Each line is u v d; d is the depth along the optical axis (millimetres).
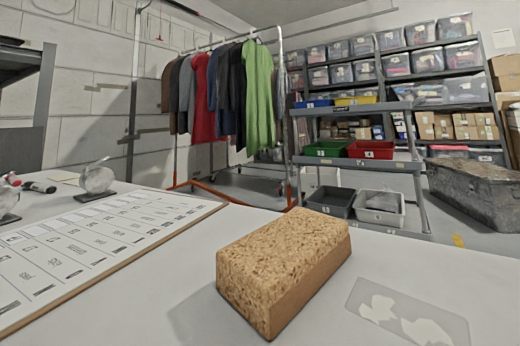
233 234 248
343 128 3706
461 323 132
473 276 167
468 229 1528
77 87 2087
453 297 150
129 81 2508
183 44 3238
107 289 175
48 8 1968
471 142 2648
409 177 2778
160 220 284
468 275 169
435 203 1975
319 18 4657
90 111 2153
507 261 181
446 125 2861
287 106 2637
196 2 3635
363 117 3977
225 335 132
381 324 134
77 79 2096
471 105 2689
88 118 2130
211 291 167
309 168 2578
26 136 764
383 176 2882
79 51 2139
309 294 152
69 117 2009
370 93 3314
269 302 129
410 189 2357
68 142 1982
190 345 127
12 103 1722
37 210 356
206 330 136
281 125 2873
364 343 123
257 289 134
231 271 153
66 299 164
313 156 1575
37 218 323
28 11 1867
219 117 1963
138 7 2697
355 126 3603
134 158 2446
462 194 1768
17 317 148
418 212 1466
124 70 2474
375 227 1277
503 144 2503
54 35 1994
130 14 2613
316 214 223
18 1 1827
